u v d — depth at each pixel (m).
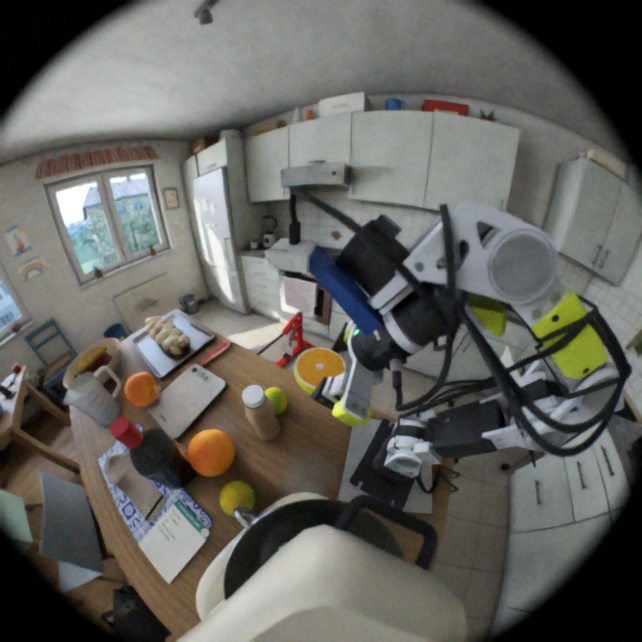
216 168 1.478
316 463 0.339
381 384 1.532
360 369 0.178
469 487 0.720
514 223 0.055
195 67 0.445
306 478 0.312
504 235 0.061
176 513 0.216
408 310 0.137
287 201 1.891
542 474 0.400
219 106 0.988
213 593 0.099
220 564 0.146
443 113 0.589
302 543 0.061
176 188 1.751
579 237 0.418
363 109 0.834
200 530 0.201
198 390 0.466
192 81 0.567
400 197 1.086
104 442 0.294
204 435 0.297
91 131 0.544
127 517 0.174
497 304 0.103
